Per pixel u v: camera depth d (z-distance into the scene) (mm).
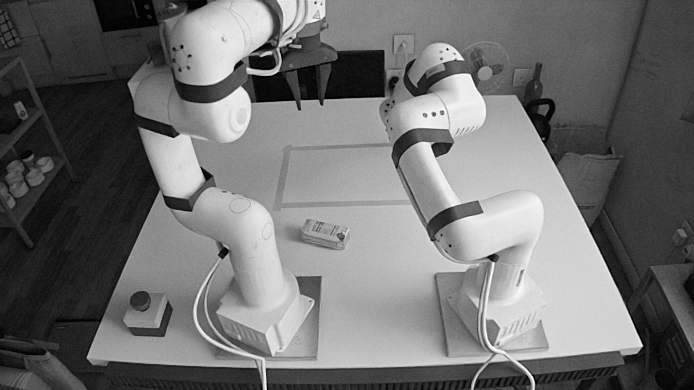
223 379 768
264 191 1153
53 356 1378
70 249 2232
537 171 1165
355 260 966
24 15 3327
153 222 1083
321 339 823
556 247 962
